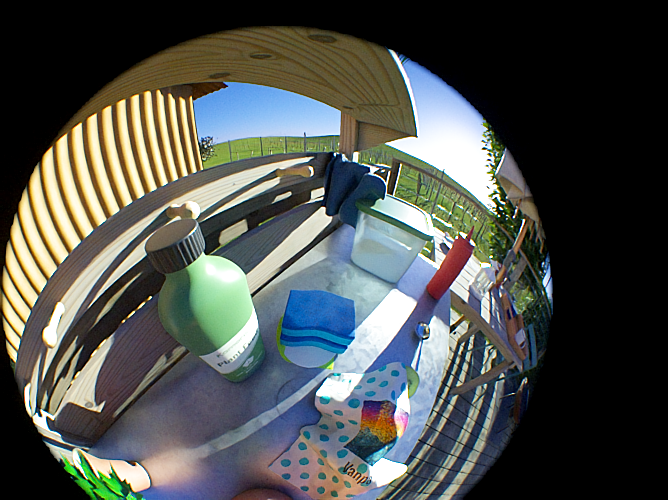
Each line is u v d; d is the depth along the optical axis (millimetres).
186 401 204
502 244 602
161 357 229
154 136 688
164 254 70
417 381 165
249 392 218
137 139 562
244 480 132
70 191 304
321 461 140
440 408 674
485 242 2655
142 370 203
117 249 114
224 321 119
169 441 158
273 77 63
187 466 136
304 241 400
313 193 417
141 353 192
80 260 82
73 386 92
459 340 952
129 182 745
